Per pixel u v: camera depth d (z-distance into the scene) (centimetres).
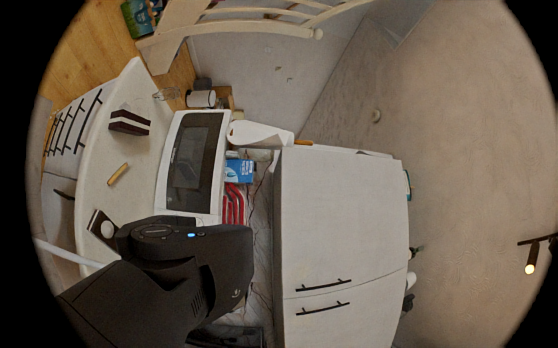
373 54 114.3
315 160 53.2
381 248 50.3
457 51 35.1
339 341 36.5
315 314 39.1
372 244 49.9
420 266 67.3
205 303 7.9
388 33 105.8
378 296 44.8
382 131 117.2
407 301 55.7
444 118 58.8
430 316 43.1
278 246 50.5
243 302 39.9
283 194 47.8
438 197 64.7
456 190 52.8
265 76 221.7
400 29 113.0
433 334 32.6
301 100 284.6
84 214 9.3
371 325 40.5
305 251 44.6
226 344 30.4
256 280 66.2
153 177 37.6
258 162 82.3
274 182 73.7
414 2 65.5
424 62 62.8
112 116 16.1
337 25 131.3
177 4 39.7
